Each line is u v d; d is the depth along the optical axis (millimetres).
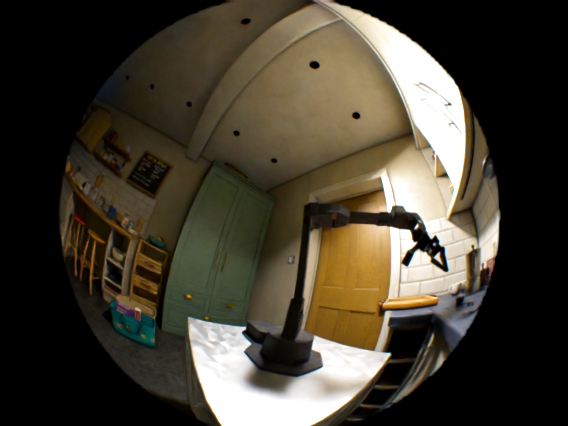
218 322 1257
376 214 358
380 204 1223
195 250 1322
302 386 122
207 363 145
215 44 469
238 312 1461
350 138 1335
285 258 1636
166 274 1419
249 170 2250
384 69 463
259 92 1057
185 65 619
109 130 702
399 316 256
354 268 1177
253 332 349
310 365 203
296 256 1530
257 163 2070
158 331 717
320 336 1040
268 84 964
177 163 1766
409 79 240
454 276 314
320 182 1751
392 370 166
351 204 1504
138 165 1281
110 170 893
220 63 709
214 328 339
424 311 203
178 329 909
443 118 167
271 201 2154
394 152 1062
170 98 1000
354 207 1459
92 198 611
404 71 217
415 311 244
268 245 1977
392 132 1034
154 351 395
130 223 1012
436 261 198
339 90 873
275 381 139
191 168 1929
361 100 883
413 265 642
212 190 1574
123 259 769
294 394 96
